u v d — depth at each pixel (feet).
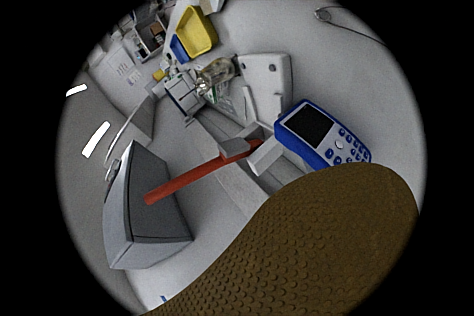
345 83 0.232
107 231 0.519
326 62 0.231
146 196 0.506
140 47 2.777
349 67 0.165
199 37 0.548
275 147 0.787
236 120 1.683
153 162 1.490
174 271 0.907
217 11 0.209
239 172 1.197
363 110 0.231
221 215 1.187
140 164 1.132
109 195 0.834
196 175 0.655
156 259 0.837
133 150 1.134
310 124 0.411
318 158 0.349
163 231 0.795
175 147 2.133
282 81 0.424
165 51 1.419
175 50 0.987
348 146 0.333
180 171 1.733
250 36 0.355
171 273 0.890
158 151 2.368
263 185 1.214
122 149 2.166
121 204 0.567
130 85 4.964
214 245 1.028
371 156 0.294
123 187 0.671
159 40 3.435
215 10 0.195
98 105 2.587
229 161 0.754
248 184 1.102
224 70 0.601
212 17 0.290
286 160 1.196
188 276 0.851
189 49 0.744
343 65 0.181
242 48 0.475
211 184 1.425
